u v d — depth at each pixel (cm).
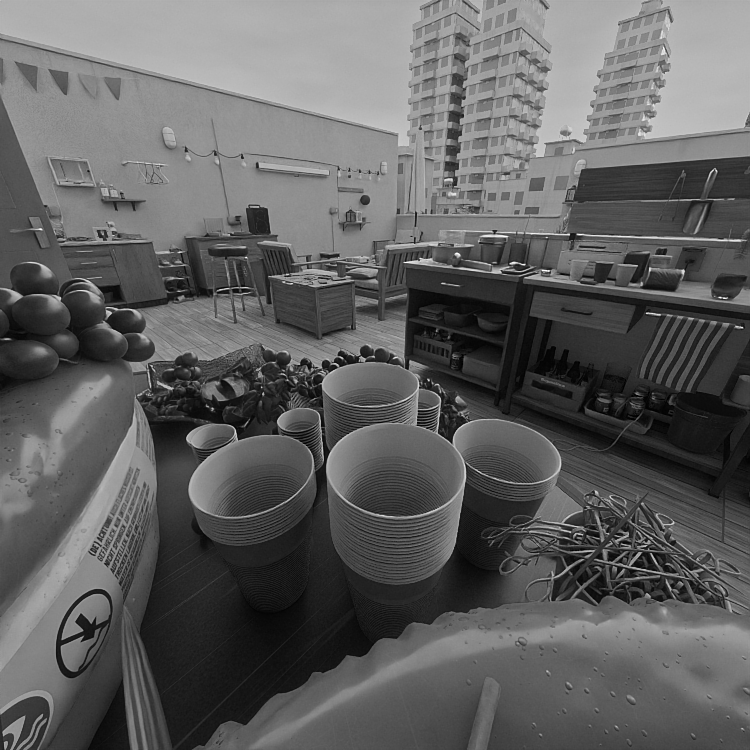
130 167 404.9
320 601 31.8
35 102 338.1
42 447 18.5
